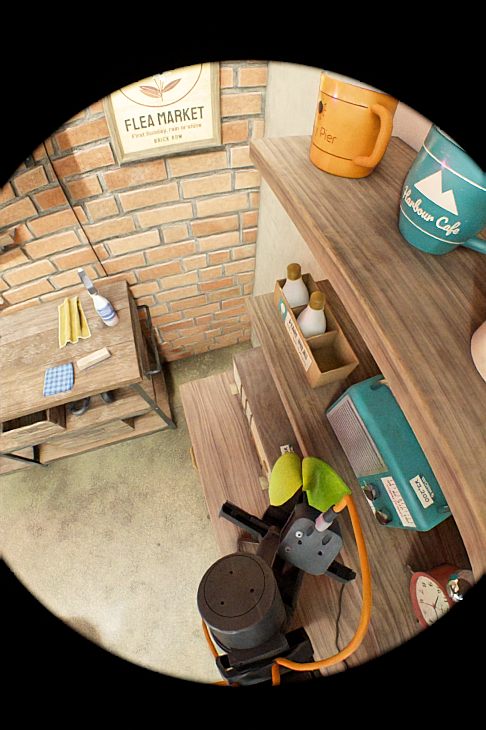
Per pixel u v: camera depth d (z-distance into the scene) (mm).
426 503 295
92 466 1466
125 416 1196
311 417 466
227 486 755
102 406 1188
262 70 579
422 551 377
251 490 752
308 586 652
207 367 1754
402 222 220
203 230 1000
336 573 283
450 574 275
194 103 614
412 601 333
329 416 445
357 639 126
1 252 776
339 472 428
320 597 640
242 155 798
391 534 389
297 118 567
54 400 841
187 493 1431
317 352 517
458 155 143
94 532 1321
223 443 805
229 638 161
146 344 1430
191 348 1692
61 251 875
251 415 632
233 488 753
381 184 267
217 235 1046
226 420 835
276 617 176
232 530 707
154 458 1502
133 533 1332
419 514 291
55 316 983
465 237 190
